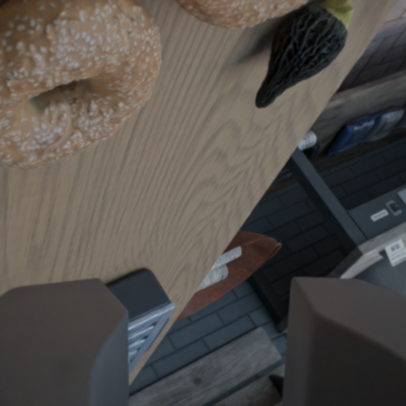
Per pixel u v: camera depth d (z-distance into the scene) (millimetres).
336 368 95
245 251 2410
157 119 367
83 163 363
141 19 255
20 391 72
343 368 94
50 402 70
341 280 121
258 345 2596
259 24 343
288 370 126
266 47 367
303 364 108
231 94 390
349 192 3168
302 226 2982
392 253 2260
